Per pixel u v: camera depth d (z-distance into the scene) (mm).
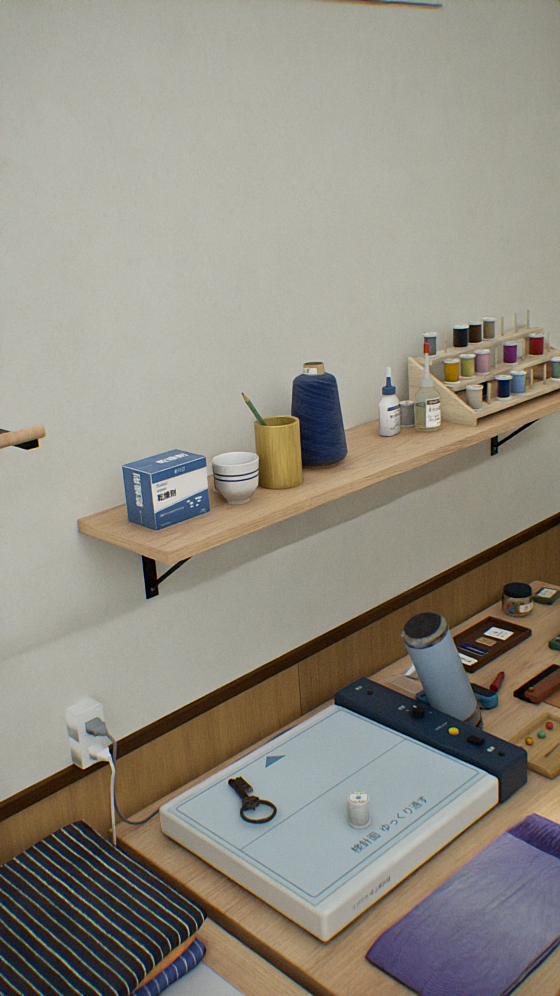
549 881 1431
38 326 1400
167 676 1690
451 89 1922
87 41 1373
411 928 1360
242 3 1543
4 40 1292
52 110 1356
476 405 1862
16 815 1527
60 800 1580
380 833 1487
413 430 1851
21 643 1476
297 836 1493
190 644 1713
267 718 1886
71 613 1529
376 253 1860
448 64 1903
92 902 1375
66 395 1452
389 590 2079
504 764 1618
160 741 1706
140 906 1361
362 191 1803
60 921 1345
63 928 1333
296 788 1606
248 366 1689
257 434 1563
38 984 1246
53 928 1334
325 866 1427
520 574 2434
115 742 1522
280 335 1727
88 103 1391
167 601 1659
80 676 1563
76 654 1550
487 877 1447
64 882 1417
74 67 1367
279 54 1612
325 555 1917
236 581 1763
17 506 1429
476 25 1939
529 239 2198
